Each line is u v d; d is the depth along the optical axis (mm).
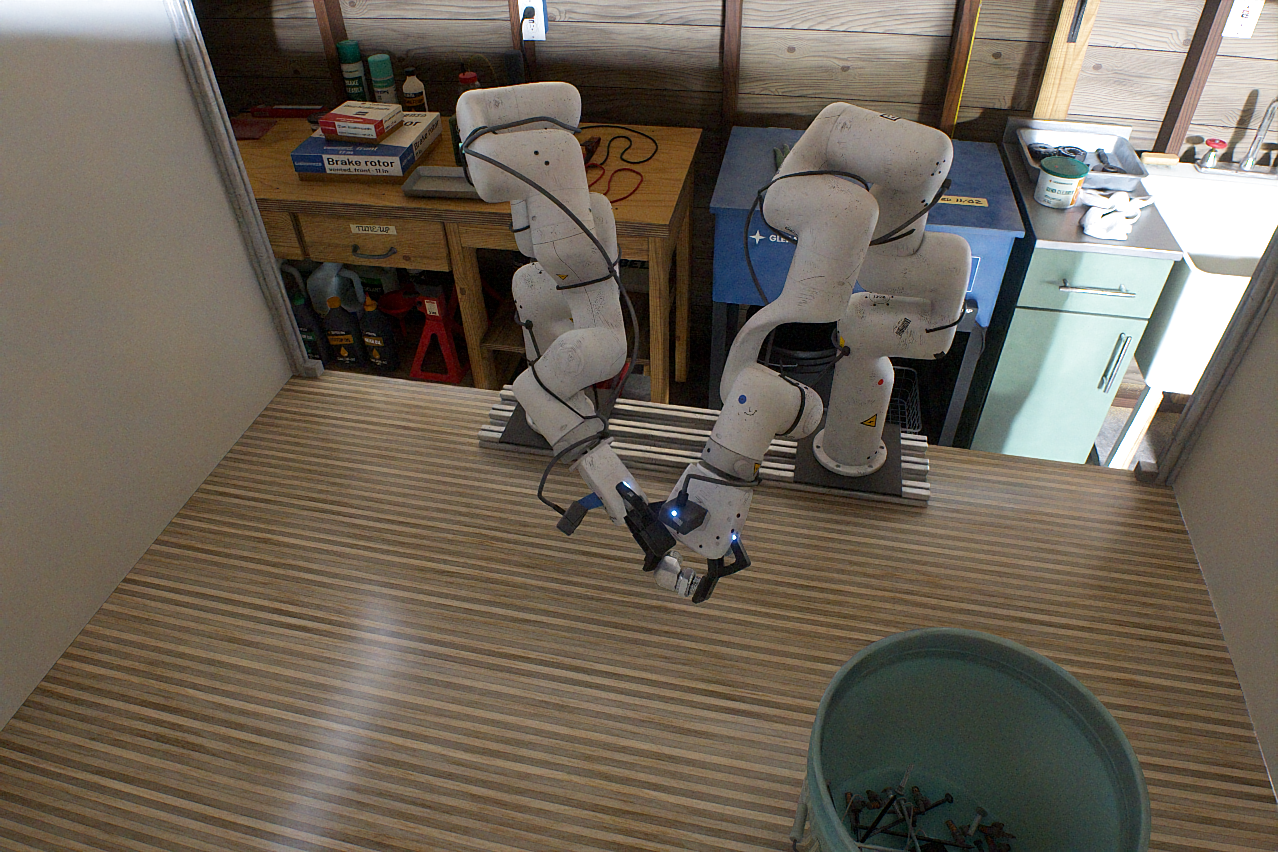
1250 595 1122
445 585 1294
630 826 1006
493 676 1170
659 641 1207
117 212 1211
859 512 1385
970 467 1458
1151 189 2146
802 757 1067
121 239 1226
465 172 1080
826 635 1206
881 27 2219
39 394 1119
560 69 2475
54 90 1074
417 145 2228
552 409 1101
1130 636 1185
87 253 1167
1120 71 2160
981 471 1449
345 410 1624
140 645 1219
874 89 2330
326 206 2130
